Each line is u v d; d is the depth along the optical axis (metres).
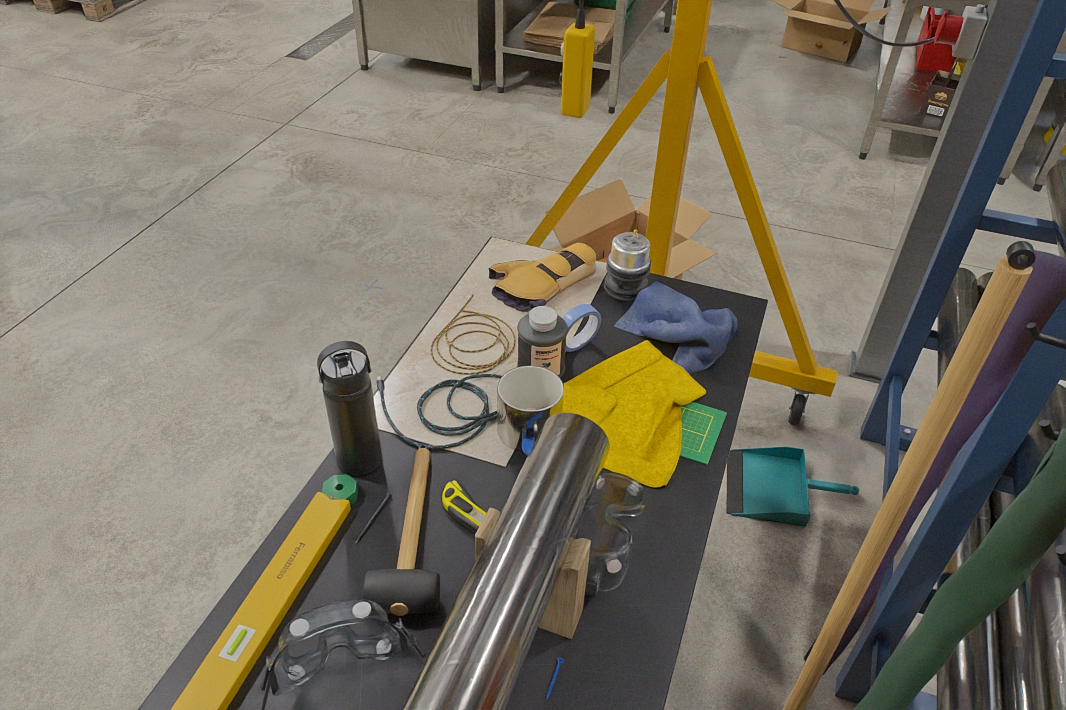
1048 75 1.753
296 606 1.154
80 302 2.923
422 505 1.263
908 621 1.665
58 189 3.486
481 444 1.387
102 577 2.096
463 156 3.791
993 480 1.377
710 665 1.961
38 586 2.072
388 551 1.226
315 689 1.065
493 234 3.315
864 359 2.692
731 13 5.295
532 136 3.956
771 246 2.230
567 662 1.102
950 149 2.195
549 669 1.094
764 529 2.261
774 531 2.257
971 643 1.449
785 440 2.512
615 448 1.388
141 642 1.967
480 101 4.230
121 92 4.201
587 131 4.010
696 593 2.106
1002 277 0.620
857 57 4.799
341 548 1.228
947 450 1.240
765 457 2.453
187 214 3.367
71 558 2.136
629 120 2.147
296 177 3.611
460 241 3.272
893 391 2.291
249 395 2.597
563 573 1.035
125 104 4.100
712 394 1.495
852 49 4.747
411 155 3.786
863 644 1.762
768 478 2.393
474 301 1.678
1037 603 1.109
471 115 4.107
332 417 1.251
